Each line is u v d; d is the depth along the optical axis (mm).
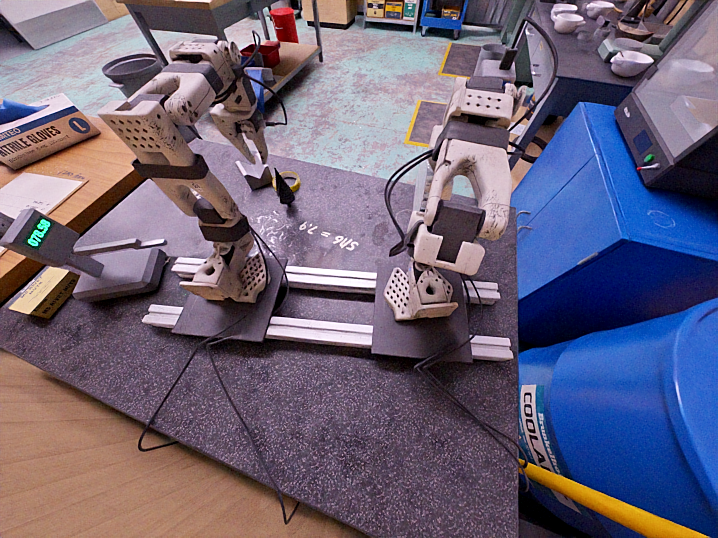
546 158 1018
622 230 560
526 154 1712
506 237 475
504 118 186
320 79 2884
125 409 325
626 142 744
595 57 1006
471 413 306
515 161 1268
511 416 318
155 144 215
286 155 2095
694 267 547
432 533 261
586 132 790
